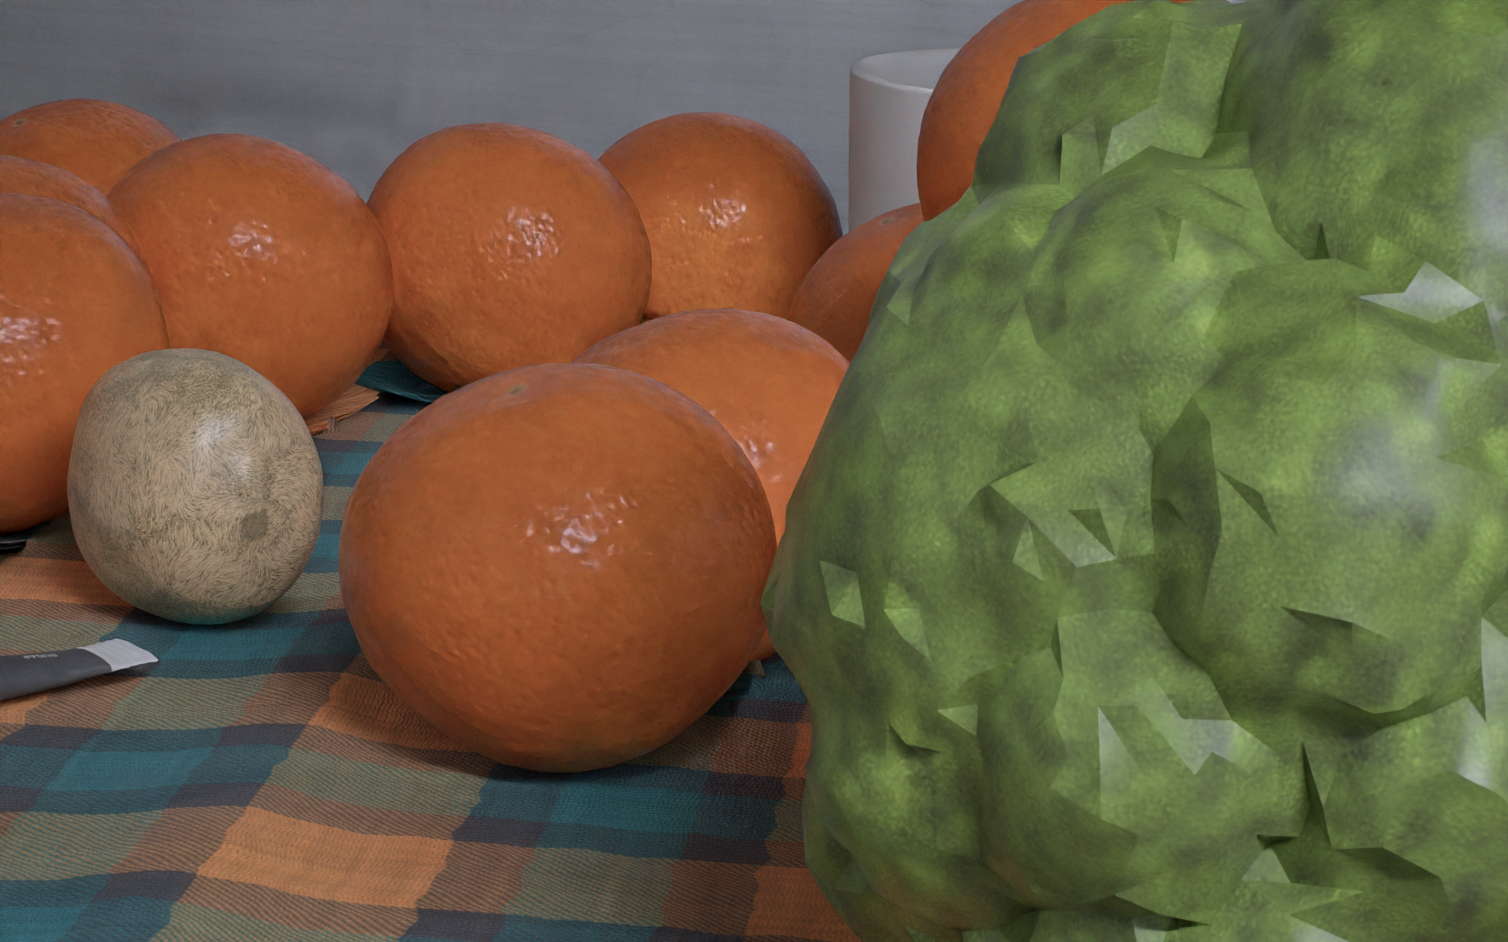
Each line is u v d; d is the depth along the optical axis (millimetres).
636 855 573
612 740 593
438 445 591
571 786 604
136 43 1044
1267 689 409
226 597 671
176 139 896
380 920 538
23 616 688
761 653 655
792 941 539
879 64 887
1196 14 461
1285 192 427
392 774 604
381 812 585
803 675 453
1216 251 422
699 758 623
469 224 850
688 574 585
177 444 663
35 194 788
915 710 433
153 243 823
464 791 598
